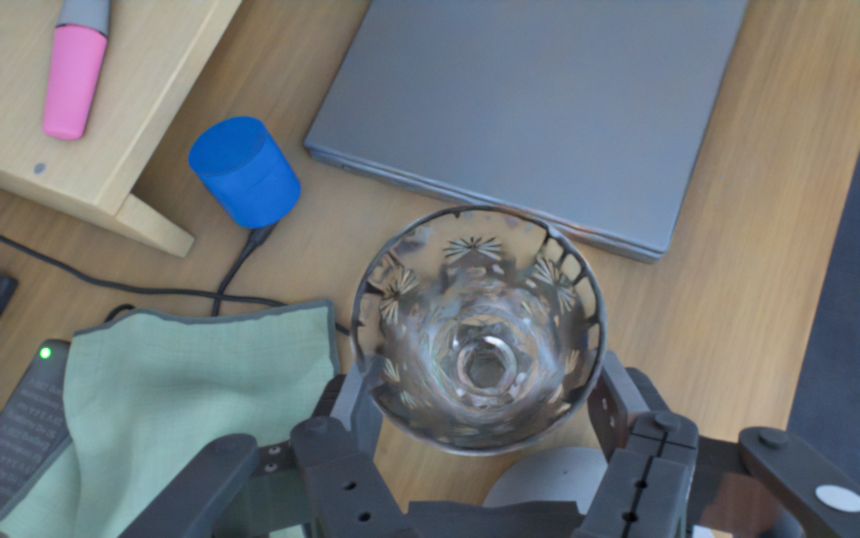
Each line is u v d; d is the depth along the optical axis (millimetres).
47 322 382
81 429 319
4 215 413
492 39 369
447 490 315
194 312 370
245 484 127
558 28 364
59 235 402
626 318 330
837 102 352
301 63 419
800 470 112
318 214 379
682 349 321
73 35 321
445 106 358
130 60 330
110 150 313
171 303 374
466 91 360
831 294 548
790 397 306
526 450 316
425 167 347
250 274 373
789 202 338
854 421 513
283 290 366
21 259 400
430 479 318
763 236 334
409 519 105
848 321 539
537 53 361
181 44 329
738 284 327
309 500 115
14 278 396
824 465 113
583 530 91
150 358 335
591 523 93
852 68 358
